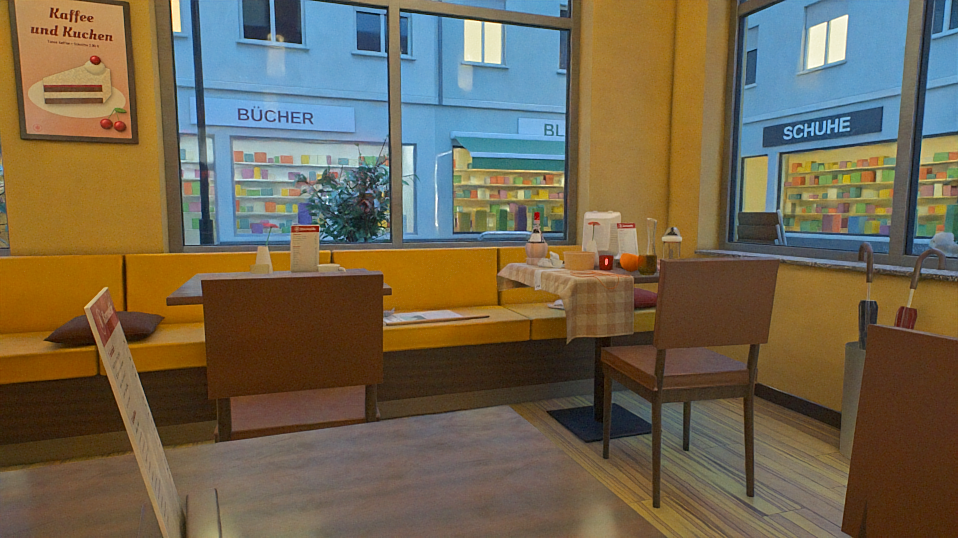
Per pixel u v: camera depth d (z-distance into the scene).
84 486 0.583
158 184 2.867
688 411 2.446
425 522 0.512
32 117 2.663
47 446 2.374
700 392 2.024
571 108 3.751
